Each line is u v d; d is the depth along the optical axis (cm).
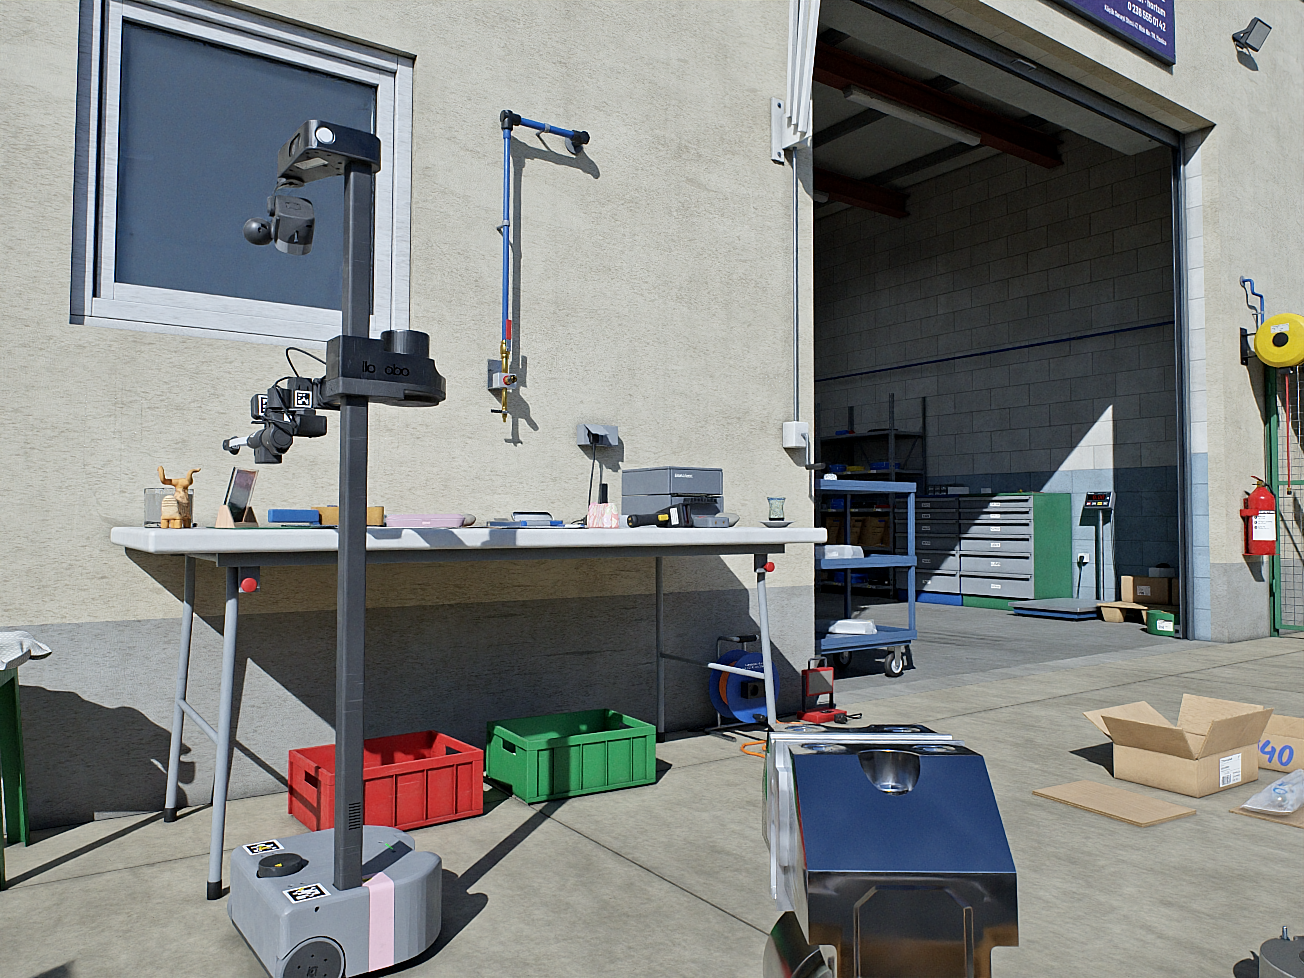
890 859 76.0
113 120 246.4
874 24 479.1
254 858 165.8
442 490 290.8
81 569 235.2
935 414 930.3
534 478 309.2
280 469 263.4
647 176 339.0
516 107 309.3
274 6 266.0
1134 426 766.5
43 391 231.6
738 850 216.4
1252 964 160.5
